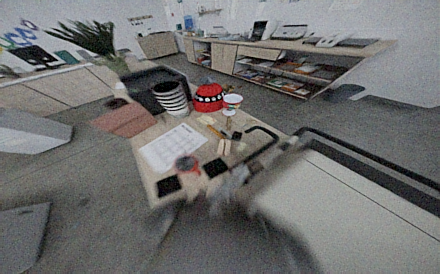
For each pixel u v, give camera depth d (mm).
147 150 480
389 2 1056
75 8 2946
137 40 3802
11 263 756
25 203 1172
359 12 1200
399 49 1165
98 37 903
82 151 1586
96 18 3251
